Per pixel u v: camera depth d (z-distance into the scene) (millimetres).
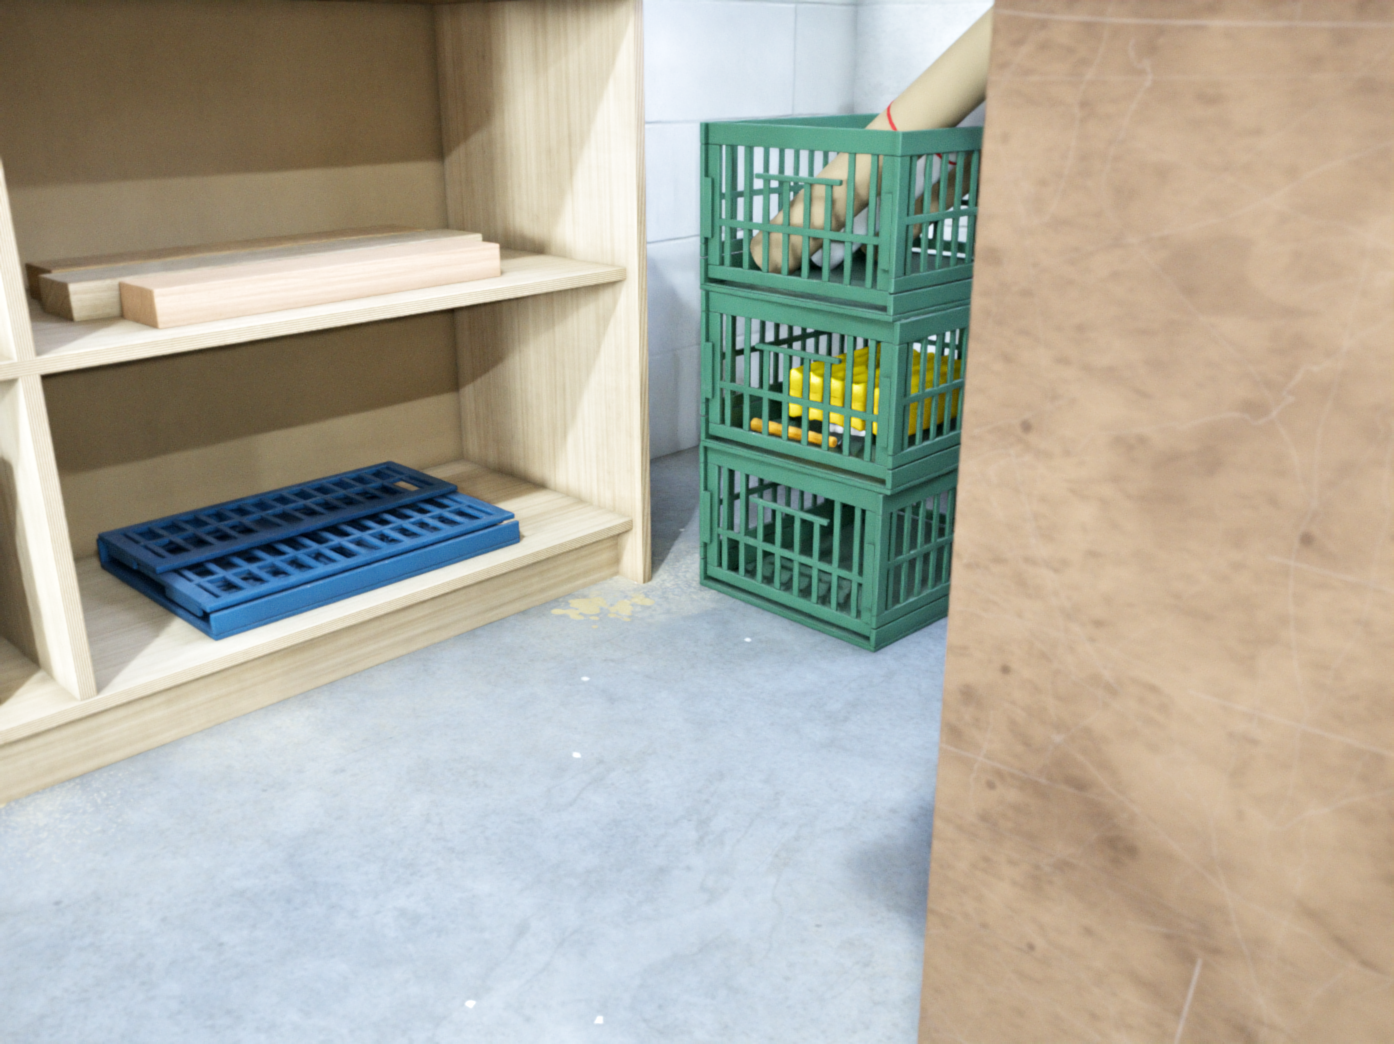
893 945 1209
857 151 1619
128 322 1494
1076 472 530
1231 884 527
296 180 1948
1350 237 435
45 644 1481
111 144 1744
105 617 1657
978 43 1543
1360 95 422
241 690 1622
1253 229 457
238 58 1840
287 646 1614
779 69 2663
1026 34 498
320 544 1881
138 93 1753
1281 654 488
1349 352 444
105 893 1286
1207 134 460
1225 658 504
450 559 1822
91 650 1565
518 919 1246
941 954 653
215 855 1347
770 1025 1110
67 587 1400
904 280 1635
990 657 585
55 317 1523
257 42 1855
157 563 1685
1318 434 458
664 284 2573
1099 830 566
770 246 1860
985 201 529
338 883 1301
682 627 1881
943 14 2652
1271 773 503
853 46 2813
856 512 1770
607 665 1765
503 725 1607
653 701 1666
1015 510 556
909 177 1599
